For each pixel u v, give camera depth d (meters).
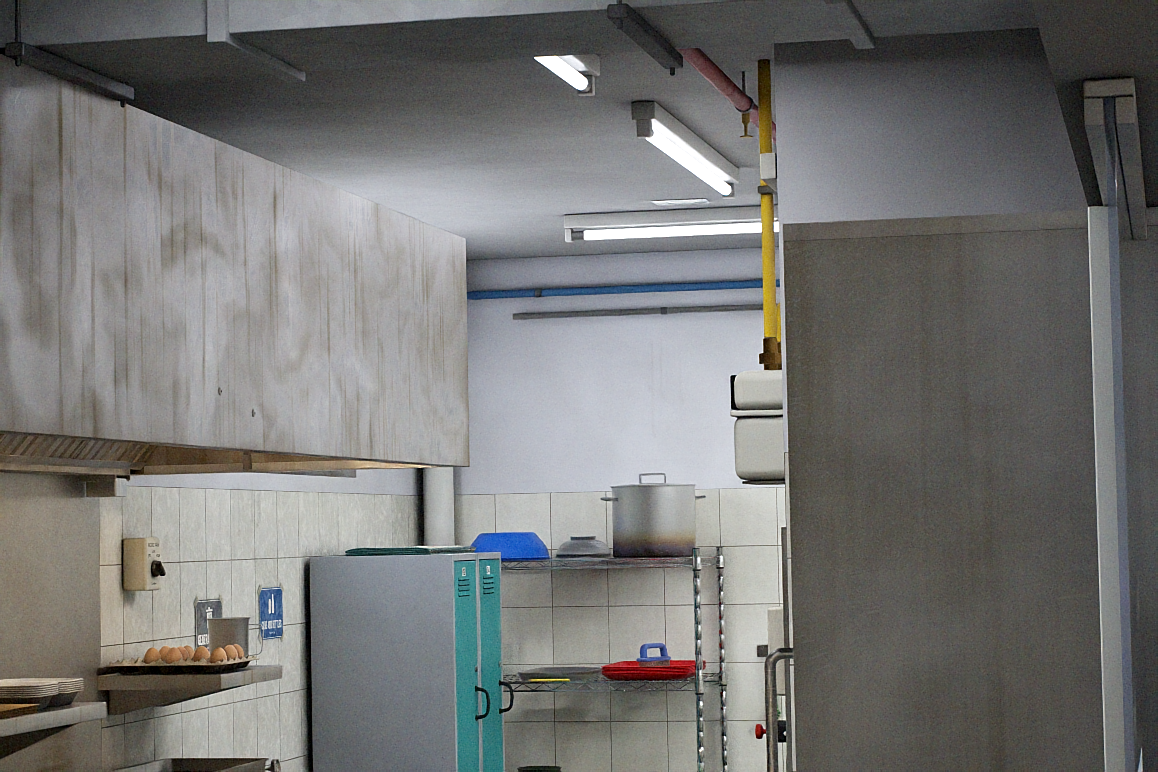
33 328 3.998
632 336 9.394
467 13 3.827
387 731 8.111
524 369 9.473
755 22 3.901
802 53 5.107
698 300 9.349
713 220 8.123
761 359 5.554
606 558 9.057
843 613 2.471
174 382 4.556
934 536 2.457
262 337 5.006
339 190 5.501
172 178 4.577
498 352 9.496
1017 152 5.011
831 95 5.092
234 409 4.844
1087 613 2.424
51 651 6.344
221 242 4.805
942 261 2.467
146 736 6.910
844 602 2.472
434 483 9.390
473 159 6.983
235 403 4.850
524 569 8.918
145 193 4.454
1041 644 2.431
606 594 9.371
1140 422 2.422
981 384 2.454
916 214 5.046
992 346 2.453
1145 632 2.412
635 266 9.404
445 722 8.074
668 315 9.370
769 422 5.505
